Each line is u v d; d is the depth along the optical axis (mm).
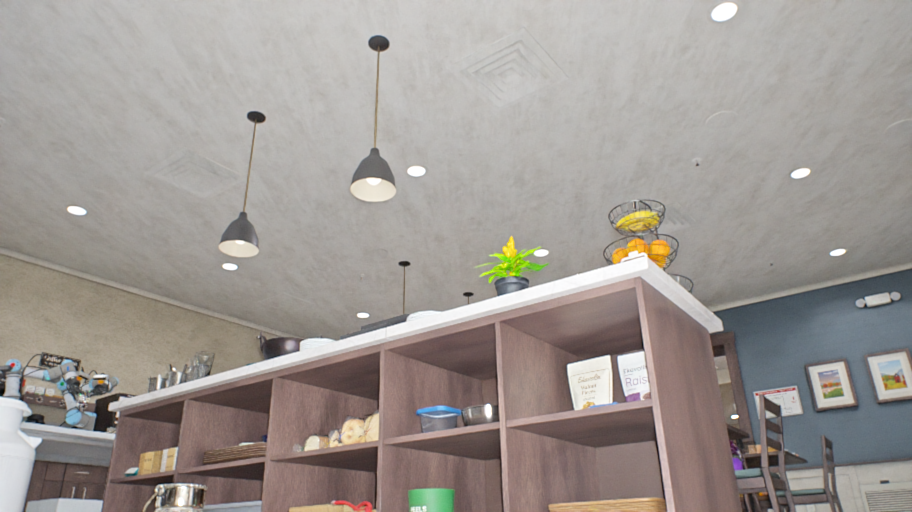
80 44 3599
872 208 5603
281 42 3628
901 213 5701
